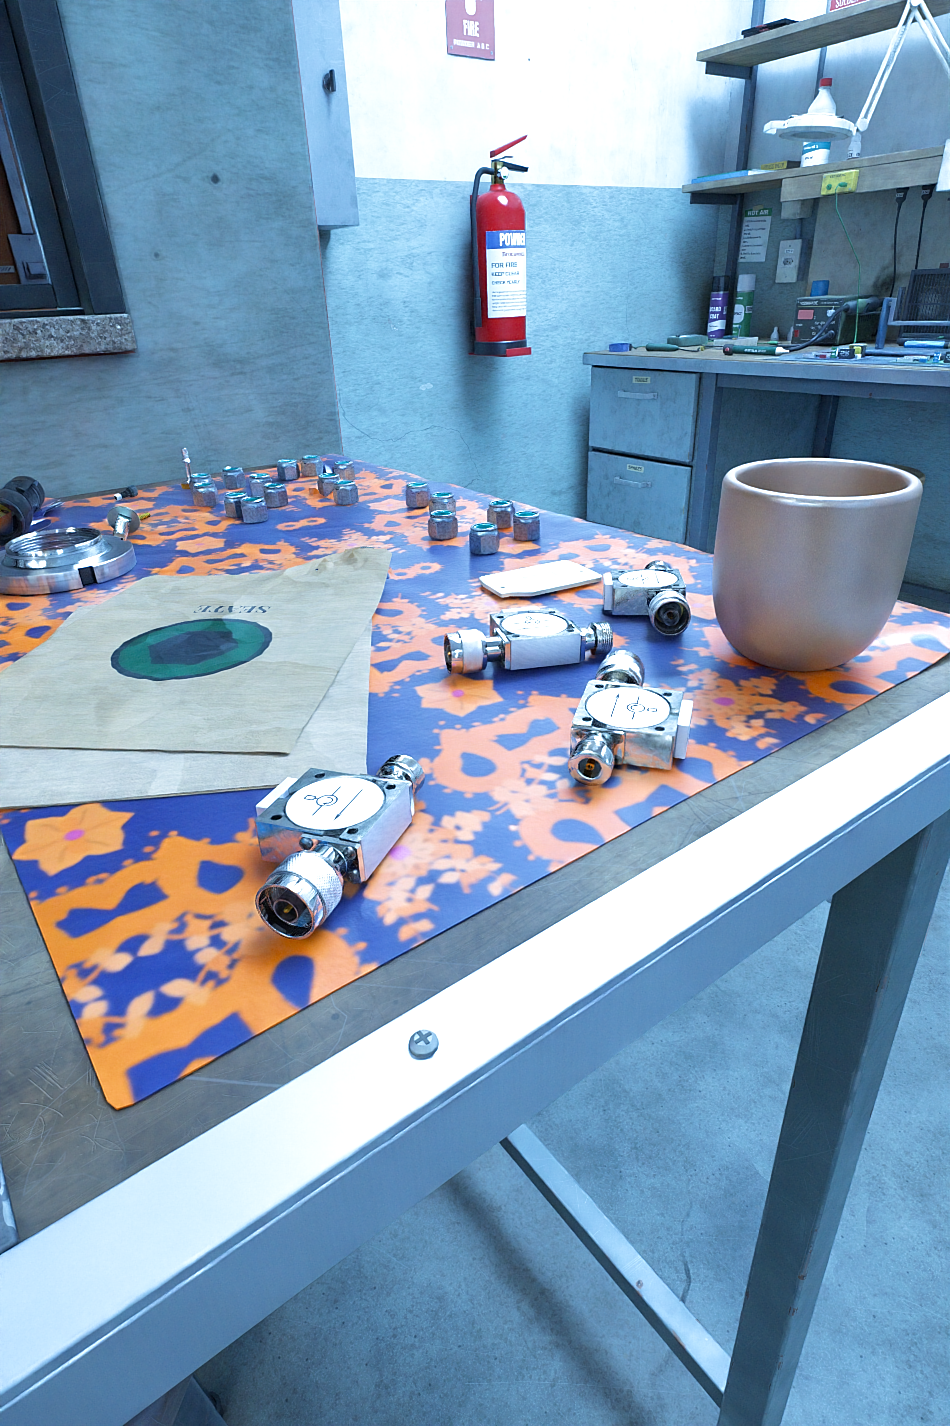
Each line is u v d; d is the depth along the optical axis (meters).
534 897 0.242
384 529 0.614
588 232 2.446
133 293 0.739
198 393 0.803
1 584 0.507
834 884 0.276
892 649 0.382
